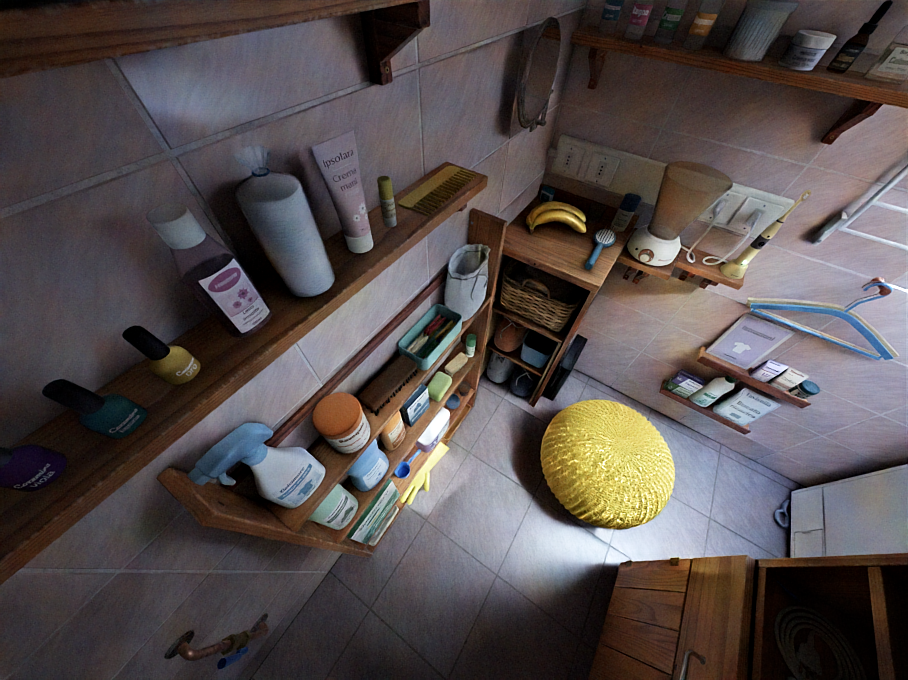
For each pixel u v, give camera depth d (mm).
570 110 956
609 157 955
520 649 1074
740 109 767
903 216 740
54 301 253
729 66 658
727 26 696
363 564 1195
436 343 801
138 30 166
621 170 967
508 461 1439
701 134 834
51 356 266
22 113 202
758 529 1317
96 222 252
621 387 1641
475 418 1554
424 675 1029
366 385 753
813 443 1258
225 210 325
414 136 504
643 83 829
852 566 517
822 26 633
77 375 287
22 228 223
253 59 288
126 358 313
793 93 708
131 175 256
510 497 1351
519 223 1064
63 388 232
